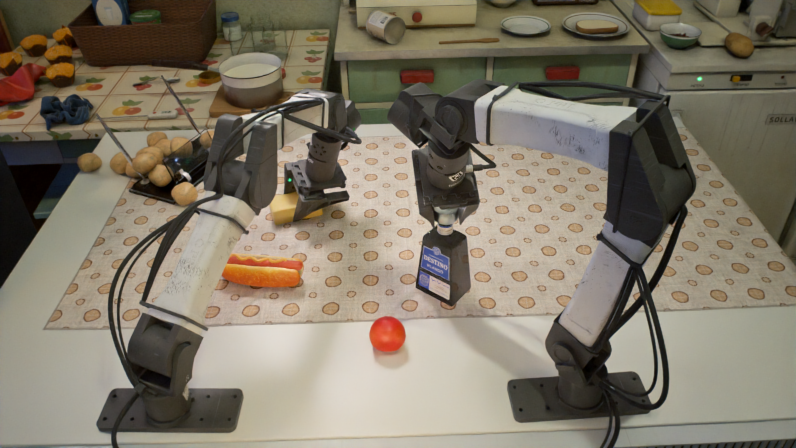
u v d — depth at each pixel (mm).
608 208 693
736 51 1679
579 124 693
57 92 1825
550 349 880
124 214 1324
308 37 2128
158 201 1360
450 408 930
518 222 1282
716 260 1180
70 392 960
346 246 1230
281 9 2158
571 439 888
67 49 1955
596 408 905
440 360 1002
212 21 2044
